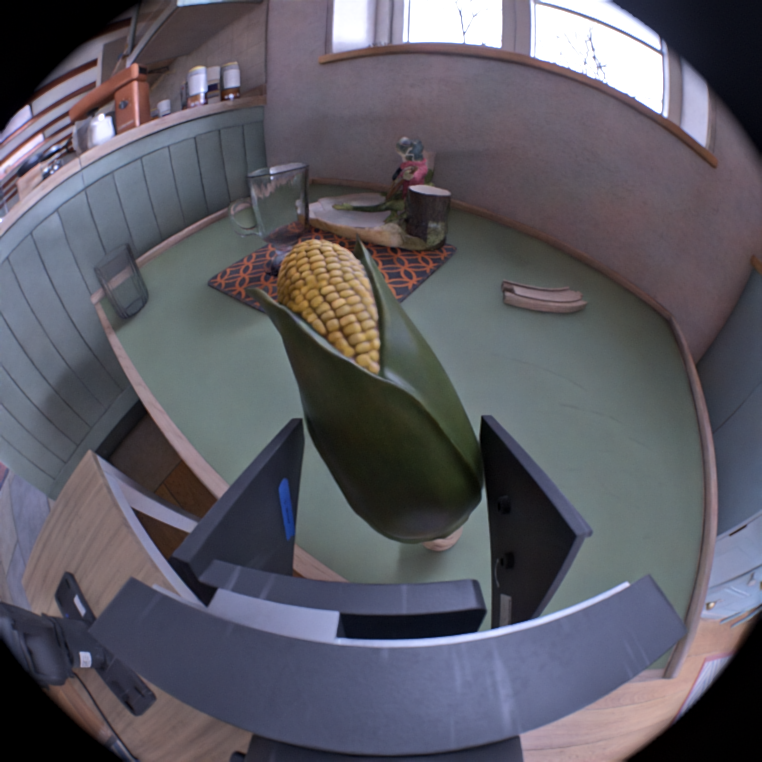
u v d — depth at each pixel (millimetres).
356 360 89
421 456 86
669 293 346
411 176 326
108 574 146
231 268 355
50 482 406
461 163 475
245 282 328
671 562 113
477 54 221
